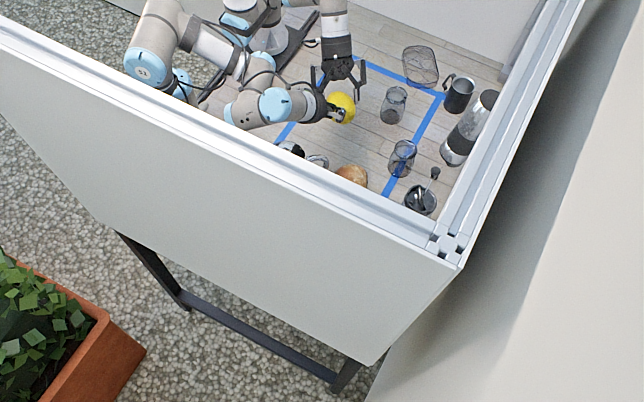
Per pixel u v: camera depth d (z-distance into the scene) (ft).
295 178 1.652
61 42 8.184
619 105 1.804
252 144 1.702
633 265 1.075
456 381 2.075
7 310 3.535
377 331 2.557
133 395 5.984
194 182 2.026
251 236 2.258
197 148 1.722
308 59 4.527
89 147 2.330
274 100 2.727
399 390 3.566
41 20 8.362
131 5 8.290
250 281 3.012
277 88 2.717
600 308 1.123
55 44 1.855
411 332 4.765
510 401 1.368
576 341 1.156
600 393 0.942
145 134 1.848
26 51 1.837
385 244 1.628
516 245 2.271
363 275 1.971
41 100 2.103
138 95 1.803
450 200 1.637
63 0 8.562
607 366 0.967
